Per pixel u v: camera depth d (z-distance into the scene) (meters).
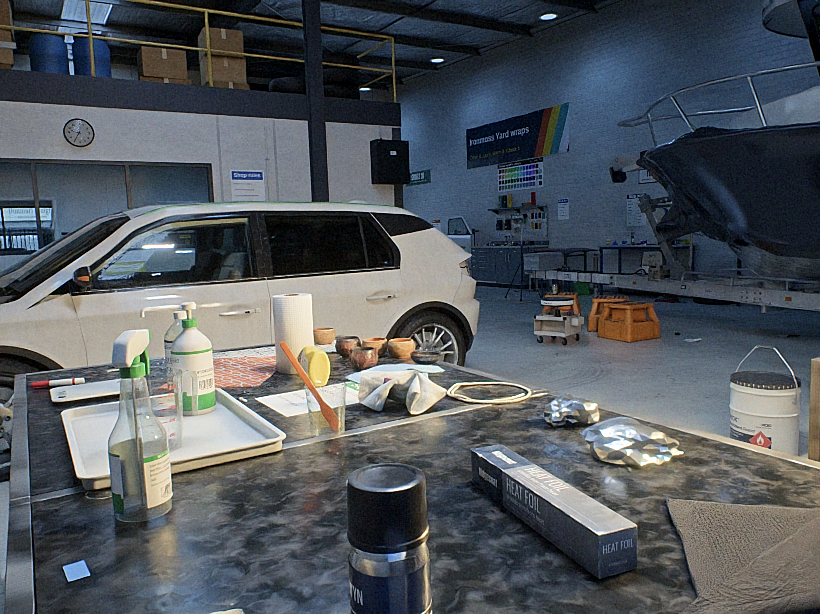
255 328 3.979
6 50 6.988
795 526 0.827
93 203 11.590
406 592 0.468
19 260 6.699
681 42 10.414
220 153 7.678
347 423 1.368
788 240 5.608
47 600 0.723
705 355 5.949
